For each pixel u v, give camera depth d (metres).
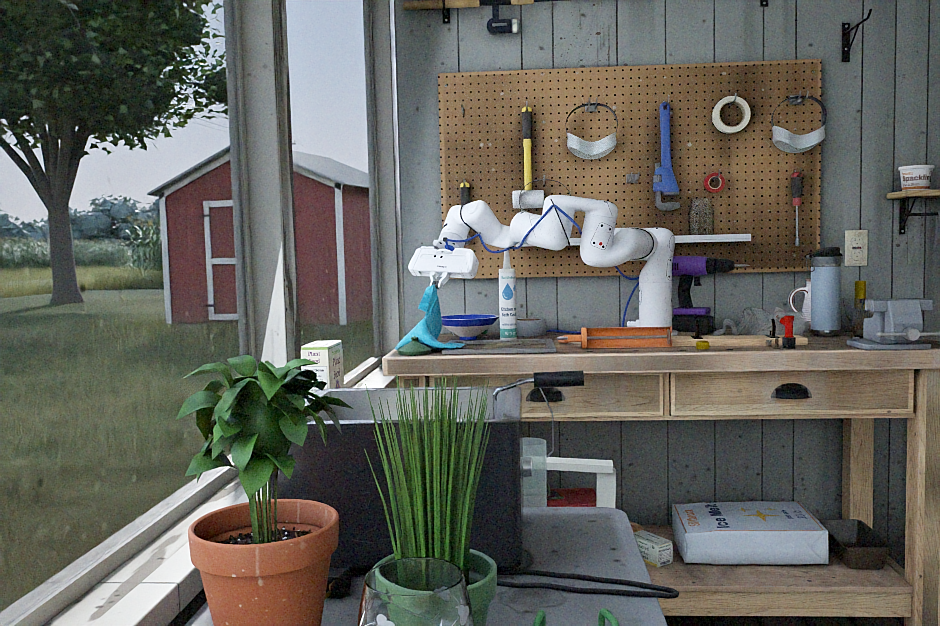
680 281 2.551
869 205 2.627
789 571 2.293
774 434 2.705
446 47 2.673
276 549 0.784
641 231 2.280
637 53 2.636
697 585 2.214
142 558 1.016
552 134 2.650
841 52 2.596
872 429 2.576
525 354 2.147
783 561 2.323
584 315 2.714
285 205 1.499
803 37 2.599
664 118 2.595
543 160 2.658
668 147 2.598
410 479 0.770
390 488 0.759
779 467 2.712
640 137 2.633
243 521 0.909
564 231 2.168
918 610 2.162
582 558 1.104
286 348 1.493
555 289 2.713
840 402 2.143
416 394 1.282
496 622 0.921
